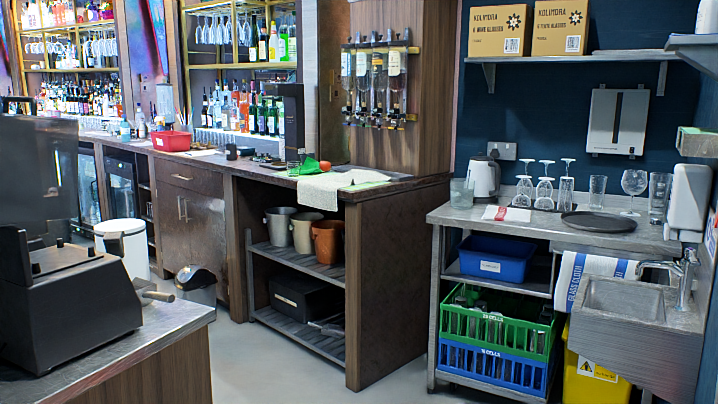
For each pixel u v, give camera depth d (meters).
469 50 2.475
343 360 2.727
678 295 1.503
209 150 3.669
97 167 4.611
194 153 3.513
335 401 2.493
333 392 2.565
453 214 2.346
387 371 2.711
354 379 2.549
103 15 4.998
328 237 2.798
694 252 1.463
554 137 2.581
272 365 2.806
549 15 2.292
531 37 2.469
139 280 1.384
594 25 2.404
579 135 2.525
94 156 4.620
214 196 3.240
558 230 2.101
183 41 4.074
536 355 2.261
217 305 3.552
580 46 2.259
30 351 0.994
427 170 2.722
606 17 2.375
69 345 1.042
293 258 2.948
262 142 3.626
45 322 0.994
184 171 3.471
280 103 3.648
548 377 2.347
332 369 2.770
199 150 3.695
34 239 1.251
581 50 2.260
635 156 2.429
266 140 3.589
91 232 4.901
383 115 2.650
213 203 3.262
